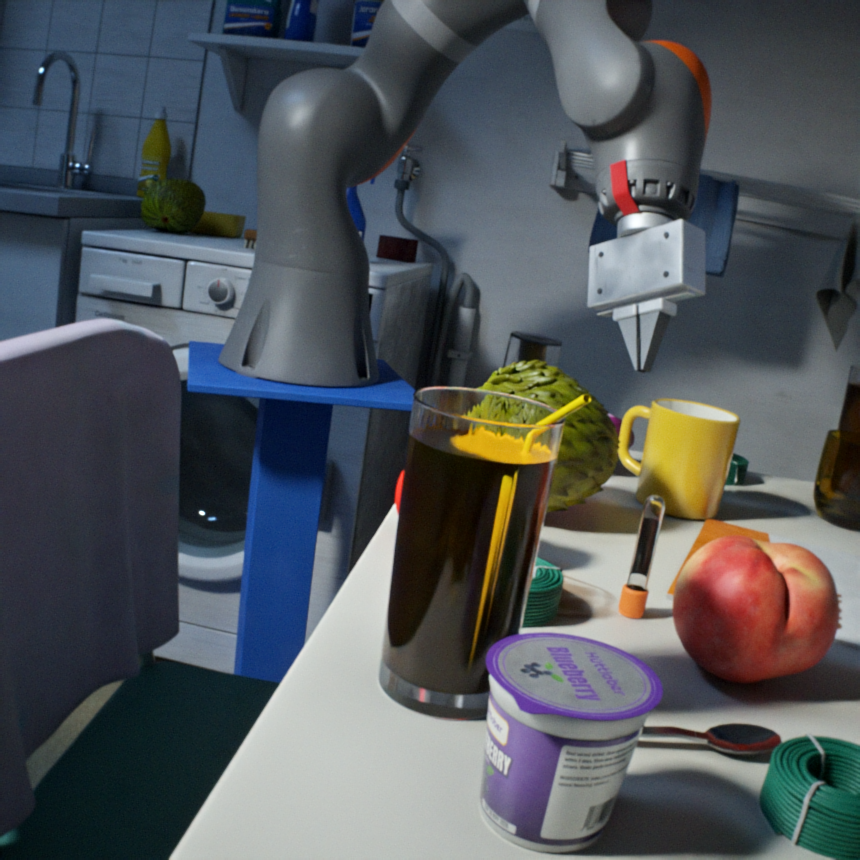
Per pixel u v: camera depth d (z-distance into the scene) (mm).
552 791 324
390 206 2159
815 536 806
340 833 328
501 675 333
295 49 1916
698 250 845
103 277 1620
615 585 623
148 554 931
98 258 1649
